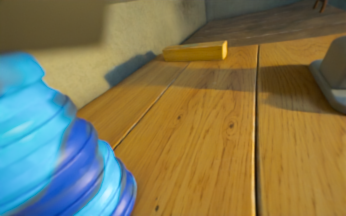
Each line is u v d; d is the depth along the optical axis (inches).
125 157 8.75
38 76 3.46
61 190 4.04
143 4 22.93
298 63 13.40
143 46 23.54
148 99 13.94
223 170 6.87
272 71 13.24
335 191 5.65
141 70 21.61
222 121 9.44
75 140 4.11
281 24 27.35
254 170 6.74
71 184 4.17
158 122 10.76
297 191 5.77
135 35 21.81
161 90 14.91
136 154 8.75
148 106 12.90
